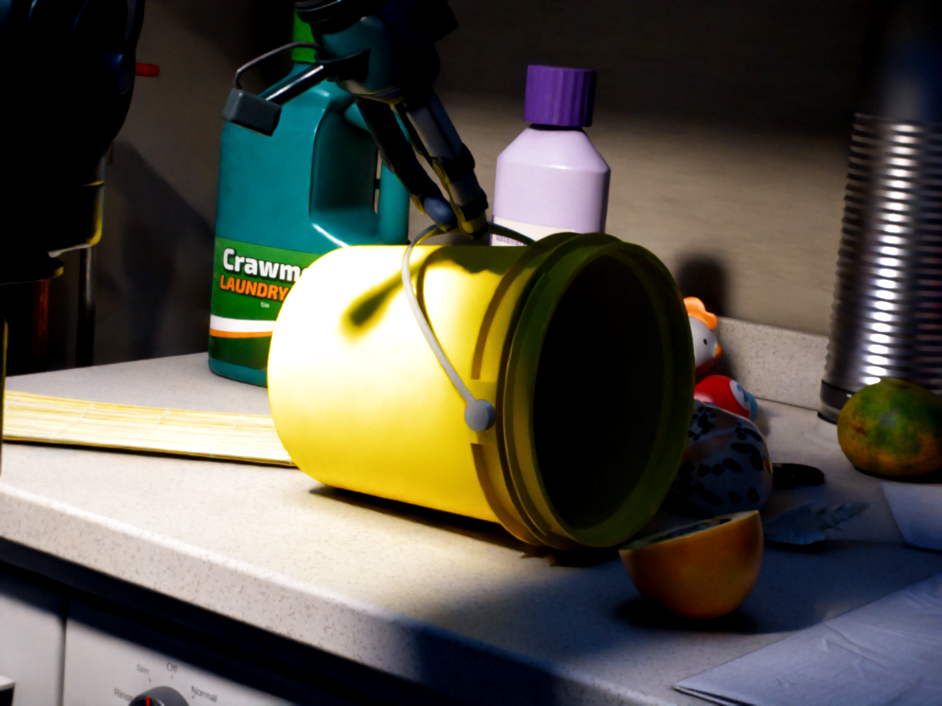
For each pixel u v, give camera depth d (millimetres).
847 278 1452
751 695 893
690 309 1470
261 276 1491
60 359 1799
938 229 1418
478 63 1796
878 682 930
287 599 1030
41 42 694
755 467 1233
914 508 1272
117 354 1854
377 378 1109
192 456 1273
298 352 1149
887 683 929
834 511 1178
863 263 1439
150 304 1876
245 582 1048
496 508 1085
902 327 1430
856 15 1563
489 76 1789
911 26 1406
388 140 1083
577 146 1408
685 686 904
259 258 1491
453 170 1039
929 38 1399
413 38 1017
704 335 1455
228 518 1134
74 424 1298
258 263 1492
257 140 1480
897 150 1414
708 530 978
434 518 1172
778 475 1342
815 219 1602
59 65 703
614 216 1720
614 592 1054
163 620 1148
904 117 1409
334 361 1130
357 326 1126
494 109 1789
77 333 1703
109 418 1330
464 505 1117
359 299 1136
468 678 960
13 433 1257
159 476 1216
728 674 925
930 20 1402
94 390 1446
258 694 1099
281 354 1157
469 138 1810
